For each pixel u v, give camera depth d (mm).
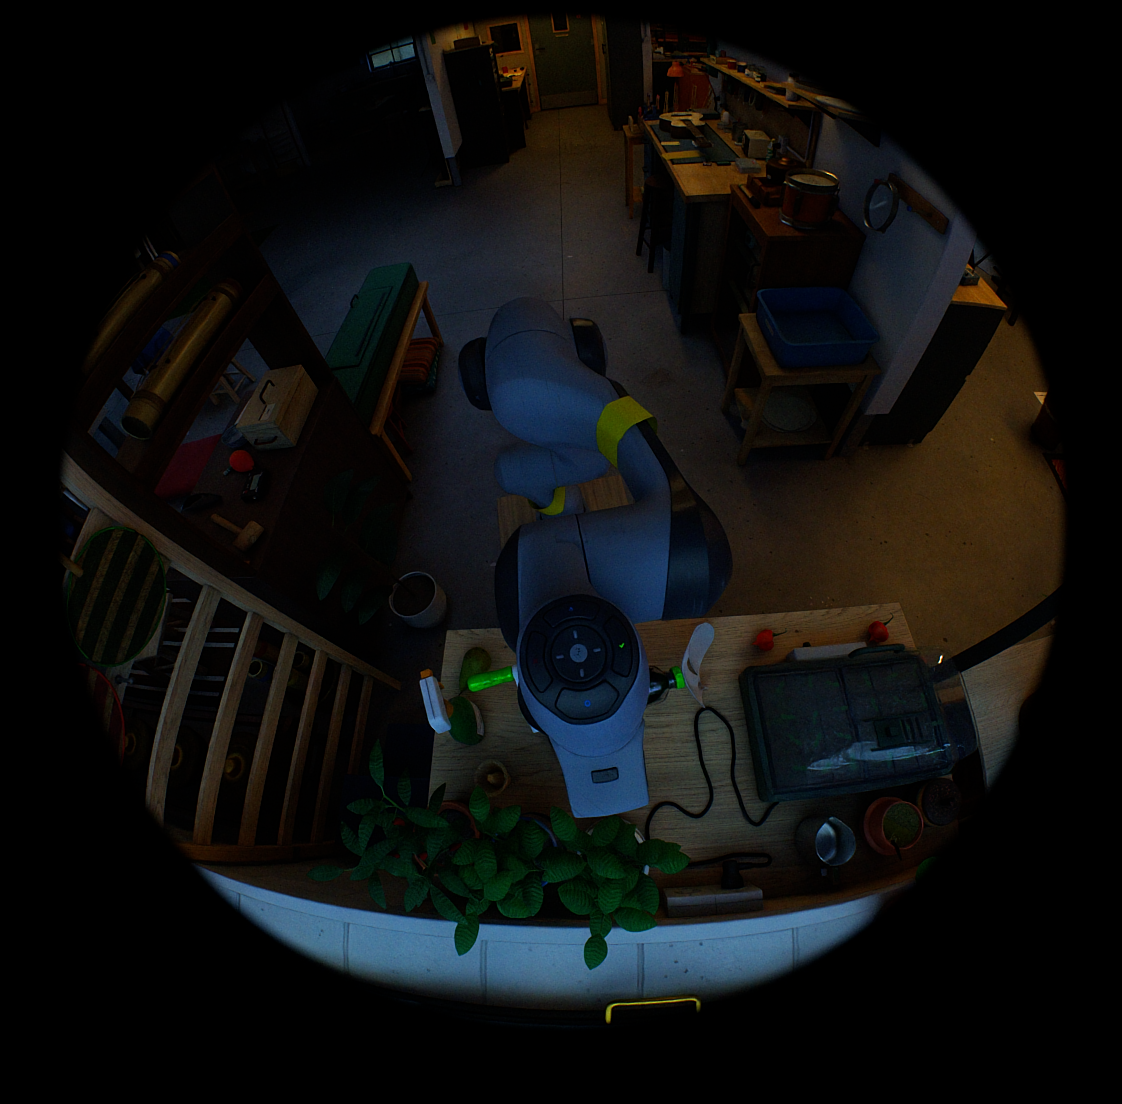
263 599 1335
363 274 3843
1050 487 1899
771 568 1879
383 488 2013
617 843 545
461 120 4717
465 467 2392
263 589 1269
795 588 1818
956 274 1270
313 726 1318
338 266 4032
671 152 2478
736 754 782
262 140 6202
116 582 656
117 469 786
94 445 725
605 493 1299
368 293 2402
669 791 763
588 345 587
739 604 1811
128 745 1152
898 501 1978
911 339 1516
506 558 331
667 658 894
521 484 911
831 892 607
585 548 317
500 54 5853
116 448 2978
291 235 4788
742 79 2080
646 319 2938
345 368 2032
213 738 867
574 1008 496
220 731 882
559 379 424
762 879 666
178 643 1986
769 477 2135
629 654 245
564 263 3481
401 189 5095
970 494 1948
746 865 644
